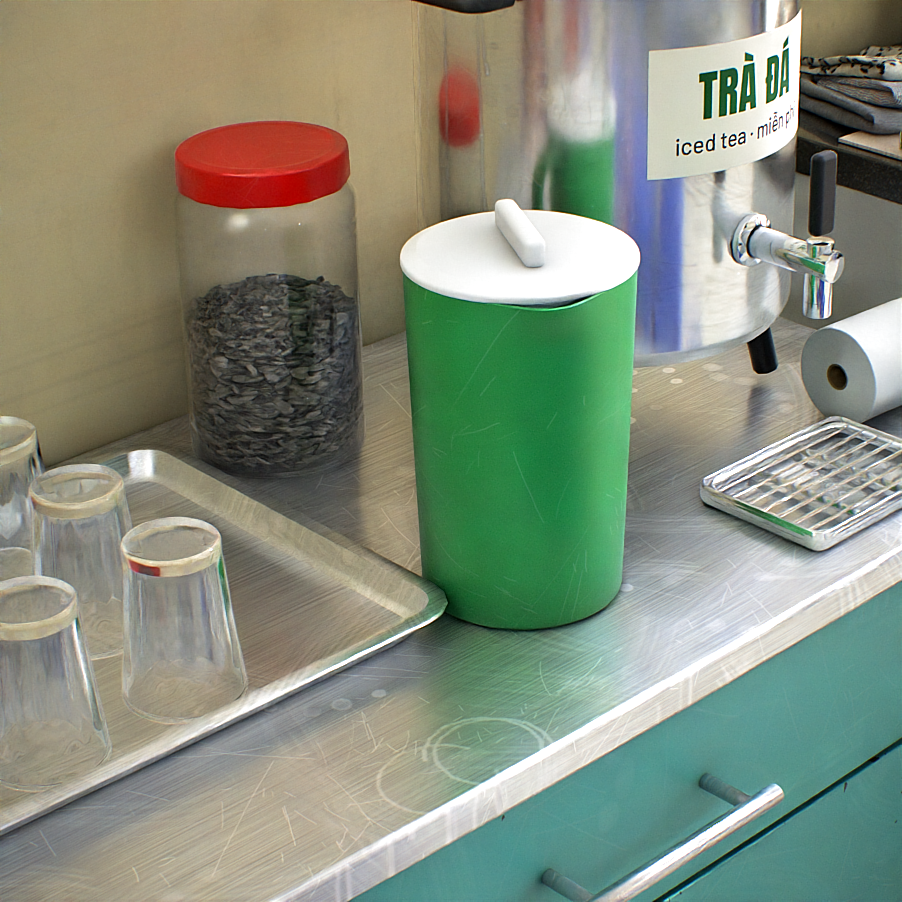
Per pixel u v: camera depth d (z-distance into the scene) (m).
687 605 1.238
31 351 1.383
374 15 1.491
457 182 1.340
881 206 1.639
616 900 1.146
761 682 1.256
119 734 1.126
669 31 1.252
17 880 1.019
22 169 1.333
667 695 1.167
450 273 1.141
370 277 1.569
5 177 1.327
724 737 1.248
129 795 1.081
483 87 1.294
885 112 1.666
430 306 1.146
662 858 1.172
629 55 1.256
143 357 1.448
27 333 1.376
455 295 1.129
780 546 1.297
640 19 1.246
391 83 1.522
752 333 1.376
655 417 1.461
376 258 1.567
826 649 1.295
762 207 1.341
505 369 1.140
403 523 1.334
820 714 1.314
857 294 1.685
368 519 1.340
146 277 1.428
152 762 1.104
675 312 1.333
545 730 1.127
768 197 1.343
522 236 1.147
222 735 1.129
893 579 1.294
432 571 1.233
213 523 1.333
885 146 1.642
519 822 1.138
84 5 1.325
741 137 1.304
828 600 1.250
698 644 1.199
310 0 1.448
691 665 1.180
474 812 1.084
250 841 1.045
